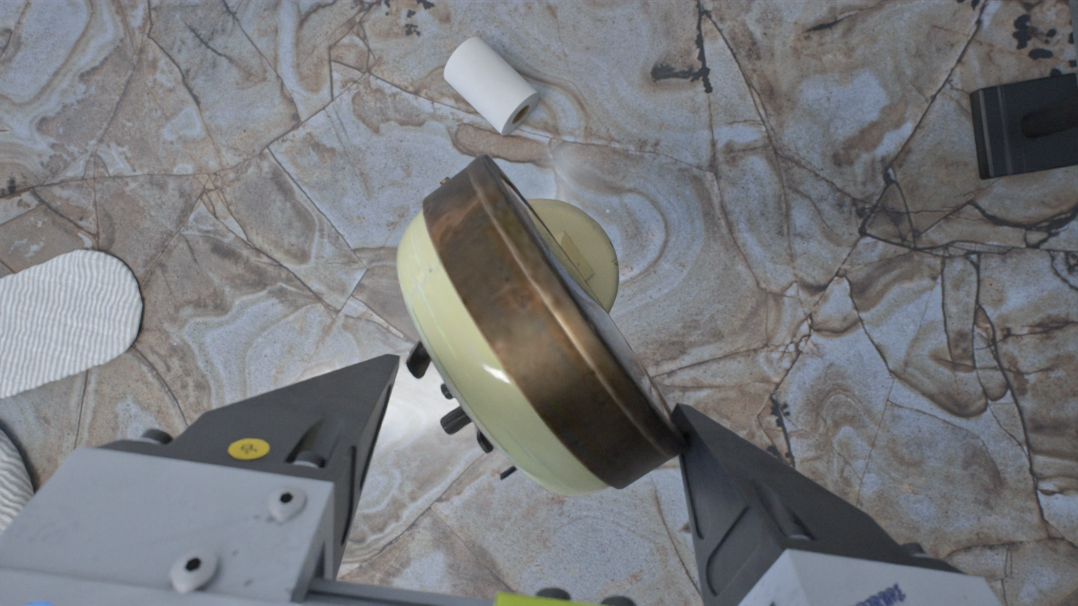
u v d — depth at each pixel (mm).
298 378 422
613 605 79
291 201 417
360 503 421
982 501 378
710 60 384
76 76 429
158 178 426
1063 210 367
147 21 422
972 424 377
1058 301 369
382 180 410
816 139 380
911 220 376
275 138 416
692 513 144
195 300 427
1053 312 370
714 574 129
